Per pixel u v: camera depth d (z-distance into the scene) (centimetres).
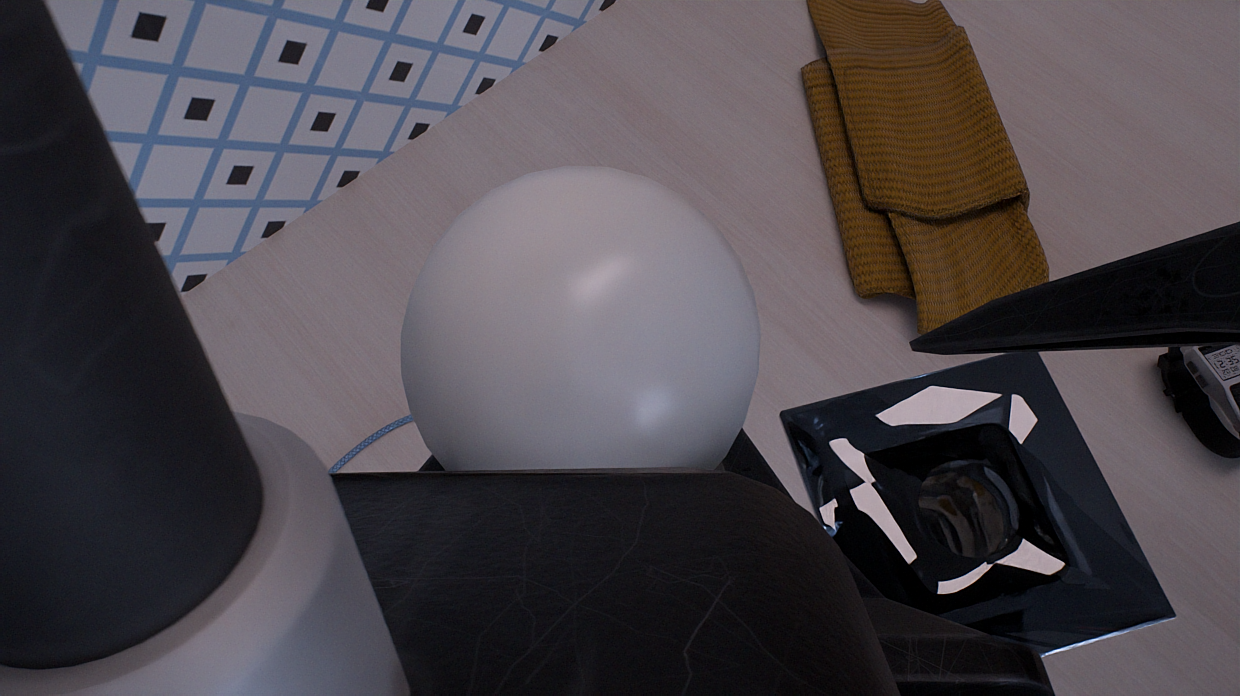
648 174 55.1
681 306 12.8
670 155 55.7
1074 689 42.4
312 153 50.8
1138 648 43.2
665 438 13.0
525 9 55.2
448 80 54.7
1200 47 59.6
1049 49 59.5
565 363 12.4
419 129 55.9
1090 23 60.5
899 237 50.1
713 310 13.2
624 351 12.5
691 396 13.0
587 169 14.7
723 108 57.3
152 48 39.6
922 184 51.0
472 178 54.9
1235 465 47.2
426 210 53.9
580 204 13.3
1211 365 44.8
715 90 57.9
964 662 10.9
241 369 49.3
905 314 50.9
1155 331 11.1
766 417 48.2
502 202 13.6
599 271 12.6
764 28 60.2
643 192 13.7
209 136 45.0
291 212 52.9
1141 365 49.6
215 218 49.0
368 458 47.2
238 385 48.9
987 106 52.6
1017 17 60.7
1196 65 58.9
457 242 13.6
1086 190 54.7
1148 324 11.0
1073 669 42.8
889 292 49.8
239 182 48.5
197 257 50.1
